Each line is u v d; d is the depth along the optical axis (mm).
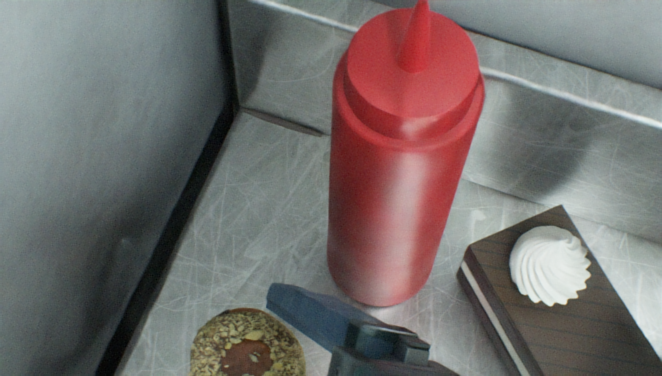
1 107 310
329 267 476
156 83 443
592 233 496
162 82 451
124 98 411
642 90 416
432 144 331
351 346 311
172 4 430
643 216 477
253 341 437
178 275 479
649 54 415
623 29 407
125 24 386
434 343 468
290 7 430
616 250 493
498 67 419
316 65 460
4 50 300
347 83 330
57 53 336
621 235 496
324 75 466
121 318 508
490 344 469
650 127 412
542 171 473
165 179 504
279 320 471
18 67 312
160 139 475
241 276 480
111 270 467
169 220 536
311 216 496
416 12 301
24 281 372
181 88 481
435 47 330
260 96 505
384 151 333
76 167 385
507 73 418
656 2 387
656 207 465
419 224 389
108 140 409
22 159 336
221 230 491
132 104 422
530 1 412
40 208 364
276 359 431
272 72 480
